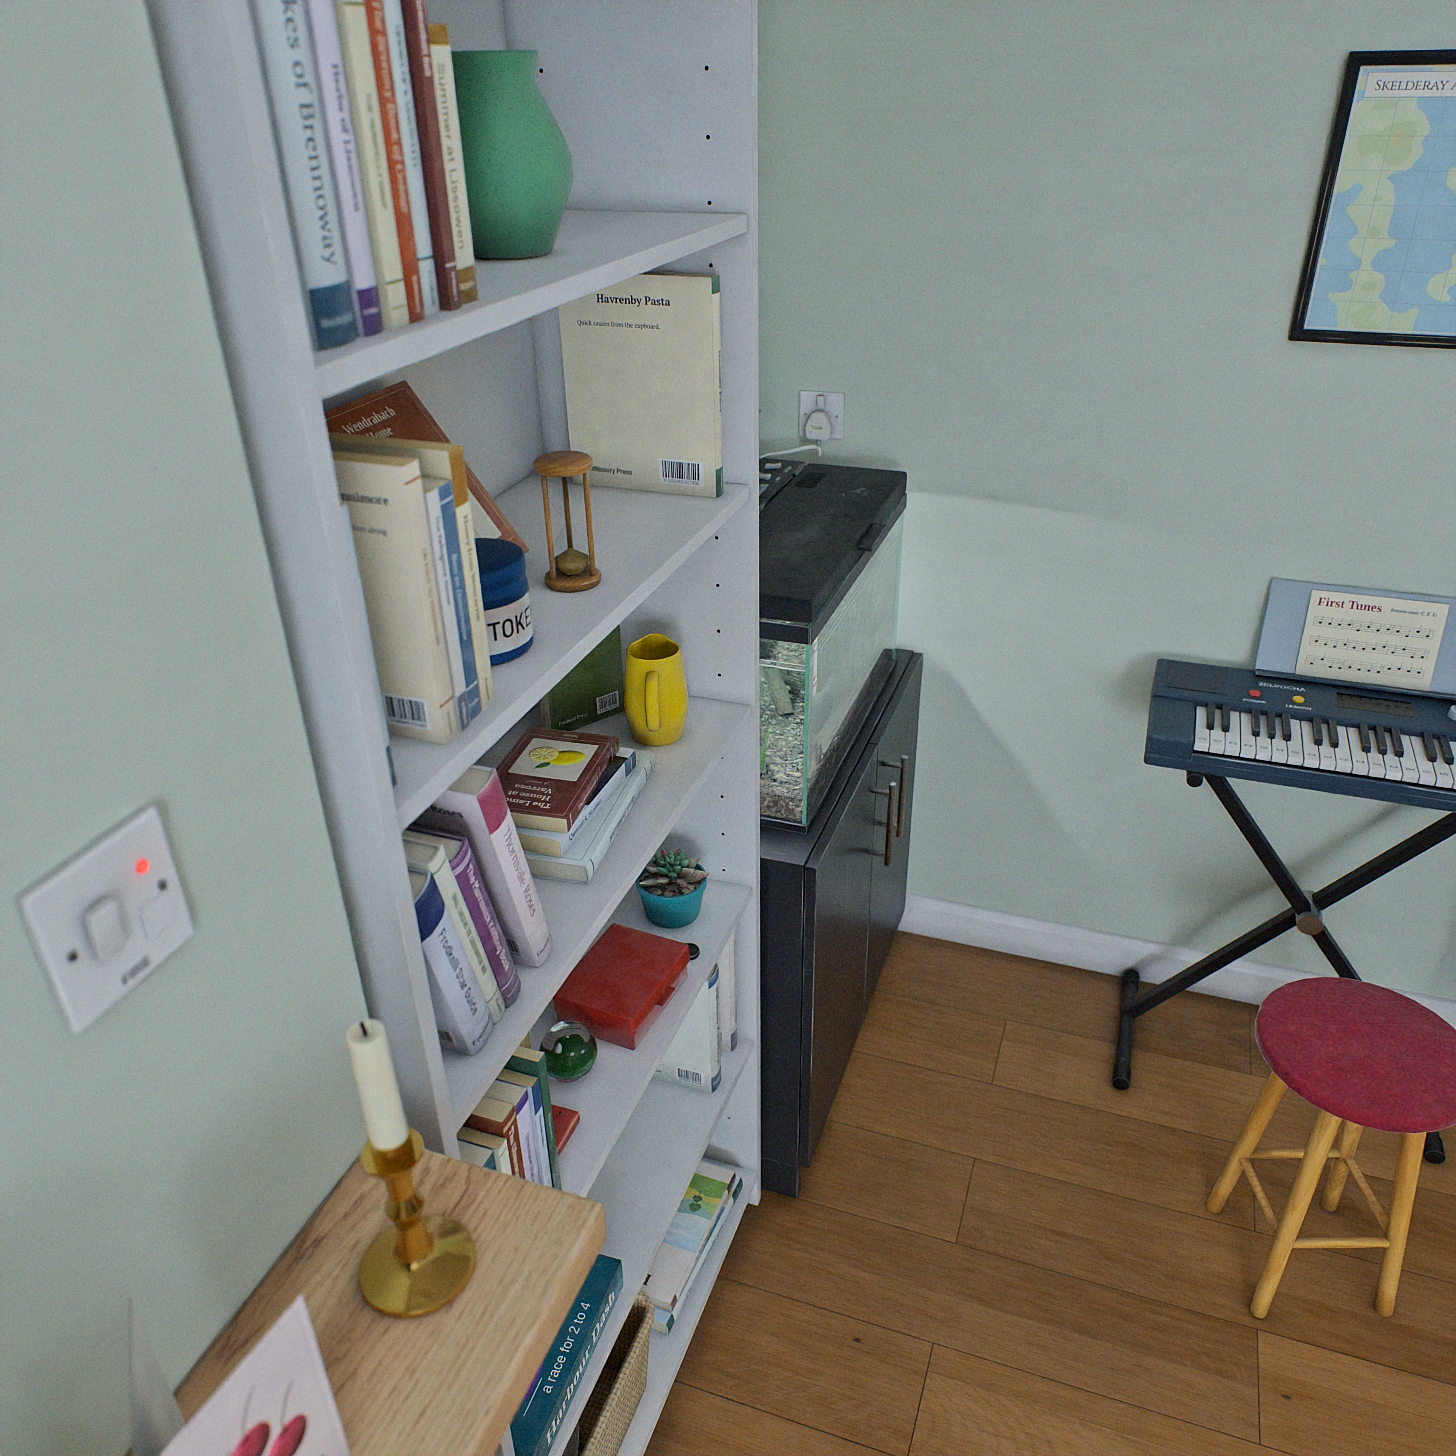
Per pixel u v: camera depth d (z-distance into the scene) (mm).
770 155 2052
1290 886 2155
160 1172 684
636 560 1236
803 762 1755
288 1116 791
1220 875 2411
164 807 643
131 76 551
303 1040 794
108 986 613
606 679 1546
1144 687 2277
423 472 869
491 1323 757
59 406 543
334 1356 739
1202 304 1935
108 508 577
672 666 1456
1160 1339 1863
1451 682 2033
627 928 1585
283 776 732
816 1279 1964
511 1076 1172
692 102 1260
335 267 714
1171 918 2497
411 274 779
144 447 592
